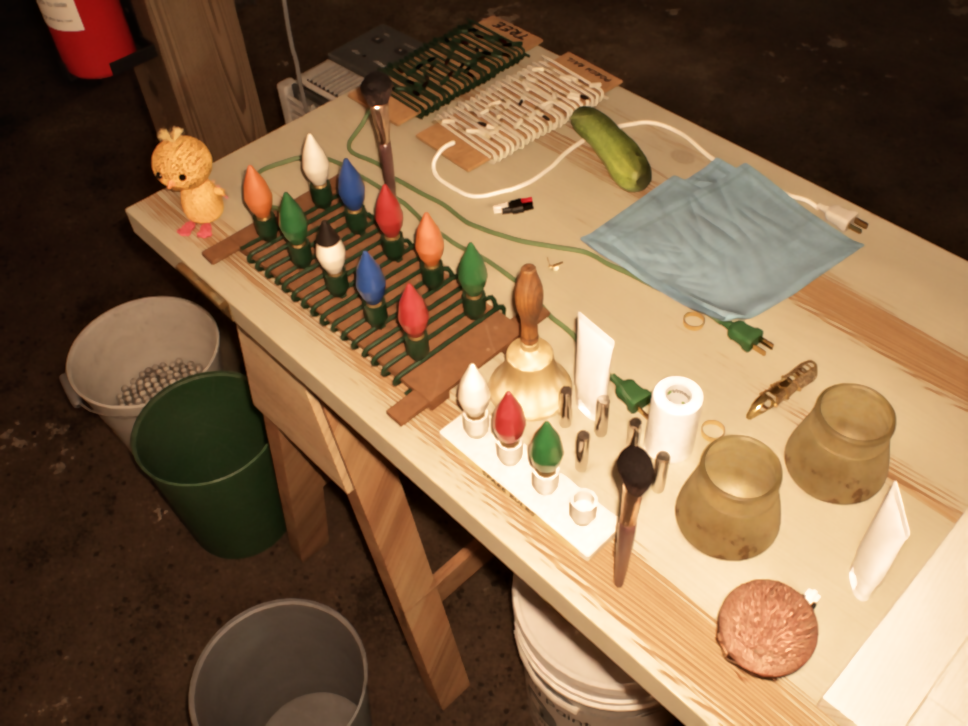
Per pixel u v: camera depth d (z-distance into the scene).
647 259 1.028
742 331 0.938
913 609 0.736
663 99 2.708
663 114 1.211
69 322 2.191
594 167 1.144
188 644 1.659
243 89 1.547
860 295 0.988
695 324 0.968
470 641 1.647
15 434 1.979
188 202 1.070
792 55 2.838
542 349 0.874
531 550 0.802
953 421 0.877
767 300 0.974
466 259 0.881
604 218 1.081
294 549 1.741
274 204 1.116
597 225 1.074
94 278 2.287
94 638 1.672
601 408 0.844
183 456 1.769
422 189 1.126
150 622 1.689
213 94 1.512
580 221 1.079
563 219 1.083
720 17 2.995
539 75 1.244
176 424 1.724
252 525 1.689
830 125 2.601
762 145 2.551
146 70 1.499
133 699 1.597
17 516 1.845
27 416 2.010
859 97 2.684
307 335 0.975
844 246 1.033
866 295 0.988
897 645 0.717
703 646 0.741
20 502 1.867
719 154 1.153
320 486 1.572
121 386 1.926
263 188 0.976
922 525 0.806
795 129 2.594
